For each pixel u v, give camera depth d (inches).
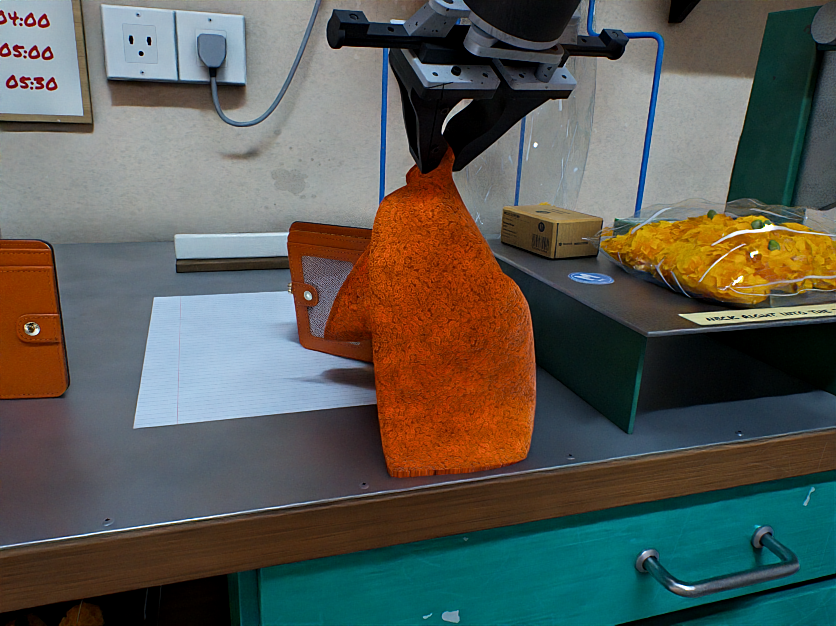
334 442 16.23
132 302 26.30
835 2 21.70
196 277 30.26
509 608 16.85
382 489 14.35
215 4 34.69
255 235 31.98
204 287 28.76
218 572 13.43
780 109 24.78
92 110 34.40
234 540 13.33
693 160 46.79
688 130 45.92
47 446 15.50
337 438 16.43
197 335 22.98
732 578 17.02
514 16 11.47
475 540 15.83
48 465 14.72
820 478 19.13
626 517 17.17
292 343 22.61
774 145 25.13
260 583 14.37
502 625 16.95
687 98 45.14
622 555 17.54
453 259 13.93
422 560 15.51
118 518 13.00
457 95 12.53
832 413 19.02
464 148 14.79
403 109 14.11
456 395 15.34
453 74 12.32
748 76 46.12
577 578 17.28
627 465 16.04
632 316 16.53
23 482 14.05
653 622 19.16
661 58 26.79
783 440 17.53
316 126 38.12
